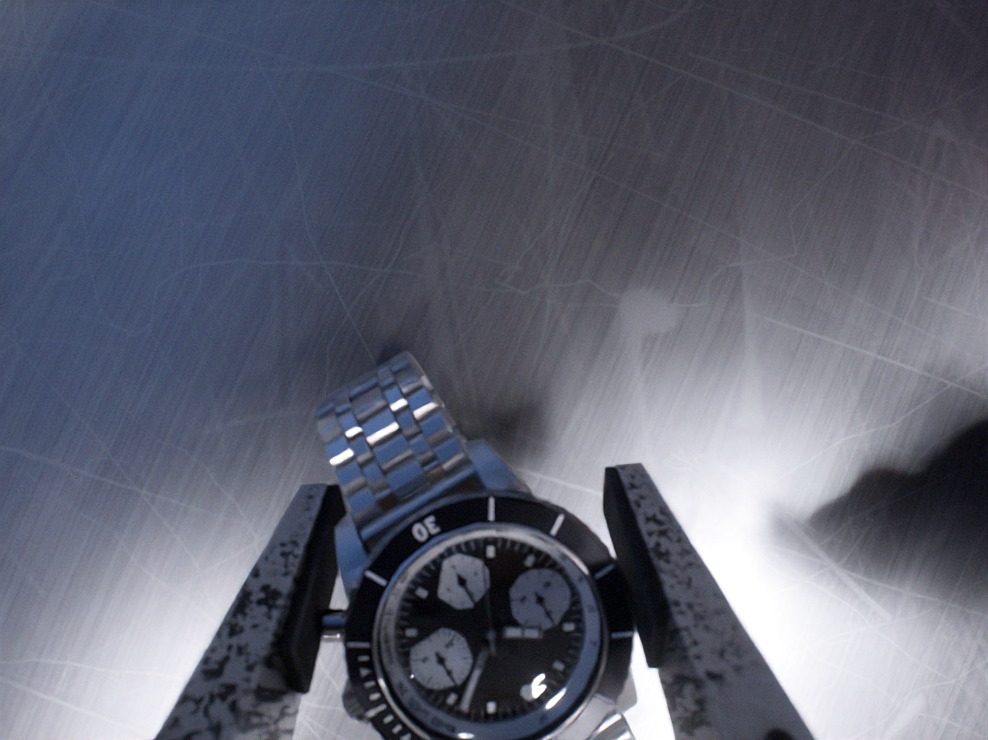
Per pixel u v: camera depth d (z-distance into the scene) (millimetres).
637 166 130
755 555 130
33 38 120
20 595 118
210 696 63
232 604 76
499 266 127
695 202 130
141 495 120
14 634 117
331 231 124
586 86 129
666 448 129
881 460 133
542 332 127
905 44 135
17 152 119
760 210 132
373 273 125
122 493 120
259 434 122
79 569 119
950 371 134
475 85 127
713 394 130
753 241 131
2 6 120
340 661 122
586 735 81
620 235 129
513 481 84
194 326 122
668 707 76
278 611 74
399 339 125
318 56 125
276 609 75
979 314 135
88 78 121
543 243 128
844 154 133
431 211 126
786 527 131
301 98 124
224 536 121
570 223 128
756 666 64
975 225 136
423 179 126
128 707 119
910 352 134
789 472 131
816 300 132
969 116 136
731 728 58
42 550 118
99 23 121
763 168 132
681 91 131
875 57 135
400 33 126
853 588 131
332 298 124
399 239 125
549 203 128
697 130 131
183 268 122
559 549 81
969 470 134
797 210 132
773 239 132
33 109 120
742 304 131
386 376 95
